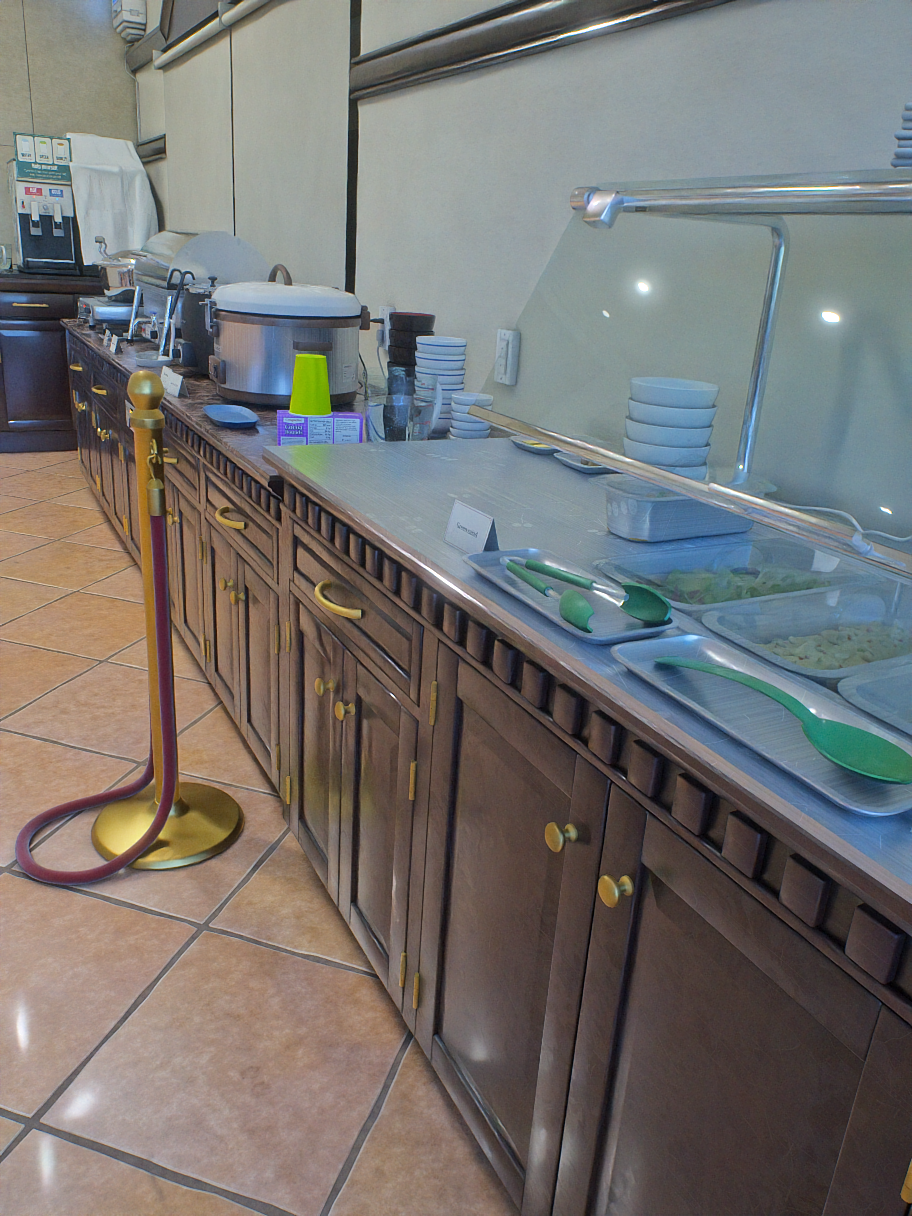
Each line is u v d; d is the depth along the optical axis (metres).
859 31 1.312
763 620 1.013
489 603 1.000
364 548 1.389
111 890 1.830
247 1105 1.396
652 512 1.213
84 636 2.956
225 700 2.376
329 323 2.331
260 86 3.505
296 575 1.677
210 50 4.020
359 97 2.750
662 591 1.095
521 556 1.123
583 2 1.793
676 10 1.590
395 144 2.615
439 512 1.320
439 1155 1.339
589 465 1.654
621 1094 0.945
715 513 1.268
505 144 2.129
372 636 1.394
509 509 1.360
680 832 0.806
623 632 0.892
